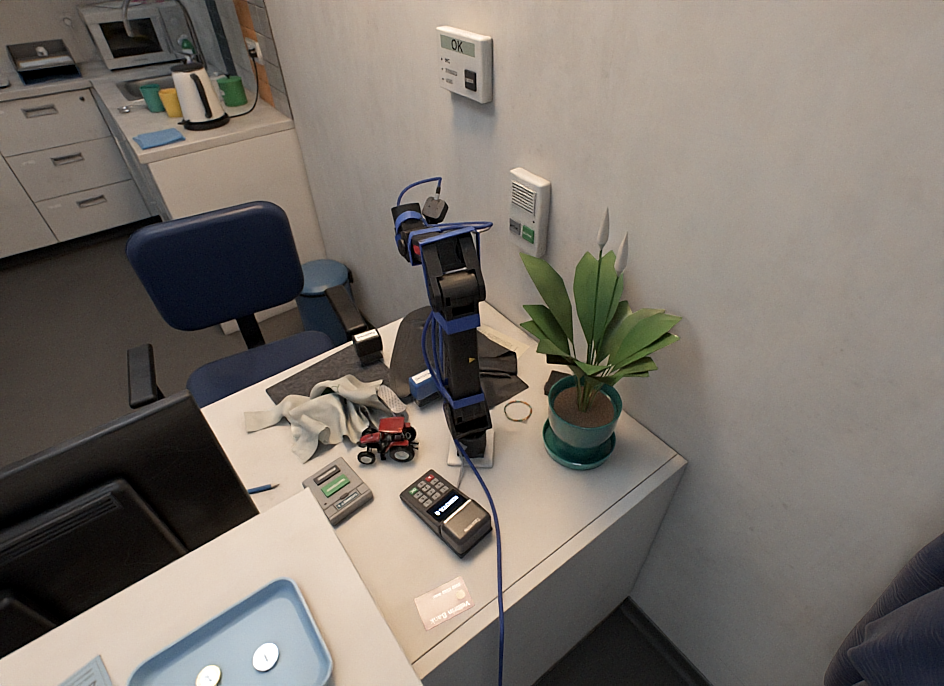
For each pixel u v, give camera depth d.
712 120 0.707
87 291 2.791
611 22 0.770
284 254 1.576
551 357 0.807
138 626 0.527
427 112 1.286
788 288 0.717
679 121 0.747
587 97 0.864
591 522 0.935
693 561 1.156
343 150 1.839
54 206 2.893
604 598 1.255
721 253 0.780
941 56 0.500
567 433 0.960
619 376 0.812
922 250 0.575
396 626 0.807
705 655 1.275
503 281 1.325
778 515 0.900
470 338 0.882
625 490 0.981
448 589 0.848
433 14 1.106
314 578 0.561
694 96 0.713
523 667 1.122
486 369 1.207
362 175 1.791
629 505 0.957
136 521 0.626
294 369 1.249
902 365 0.639
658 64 0.737
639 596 1.424
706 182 0.752
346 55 1.517
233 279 1.546
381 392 1.125
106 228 3.100
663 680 1.372
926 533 0.702
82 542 0.596
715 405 0.914
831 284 0.668
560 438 0.991
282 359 1.655
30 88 2.575
